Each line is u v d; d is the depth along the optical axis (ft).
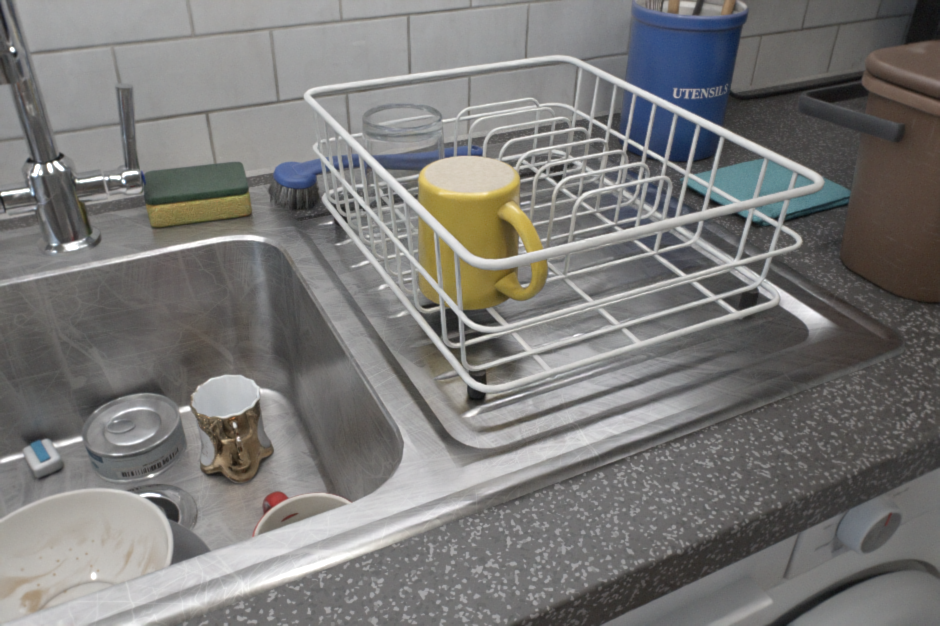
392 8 2.770
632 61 2.919
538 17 3.044
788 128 3.301
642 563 1.438
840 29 3.802
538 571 1.420
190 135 2.677
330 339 2.069
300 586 1.388
